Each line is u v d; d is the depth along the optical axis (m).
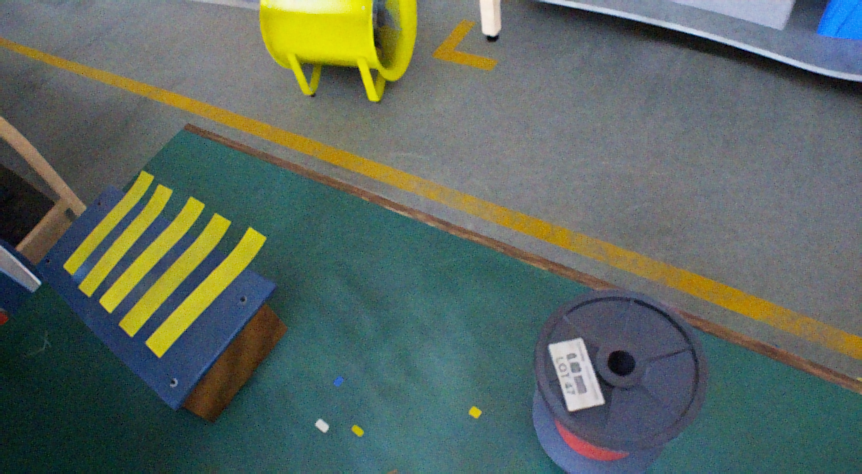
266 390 0.427
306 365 0.435
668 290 1.231
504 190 1.486
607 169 1.474
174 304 0.416
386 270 0.479
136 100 2.061
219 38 2.229
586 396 0.288
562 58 1.791
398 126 1.712
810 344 1.087
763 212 1.313
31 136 2.088
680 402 0.280
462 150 1.604
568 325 0.317
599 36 1.835
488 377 0.406
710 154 1.451
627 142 1.522
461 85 1.786
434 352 0.424
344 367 0.429
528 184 1.485
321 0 1.561
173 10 2.504
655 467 0.348
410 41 1.816
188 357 0.385
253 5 2.354
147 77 2.152
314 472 0.382
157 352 0.391
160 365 0.385
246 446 0.401
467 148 1.606
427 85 1.813
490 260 0.468
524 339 0.419
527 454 0.368
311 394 0.419
